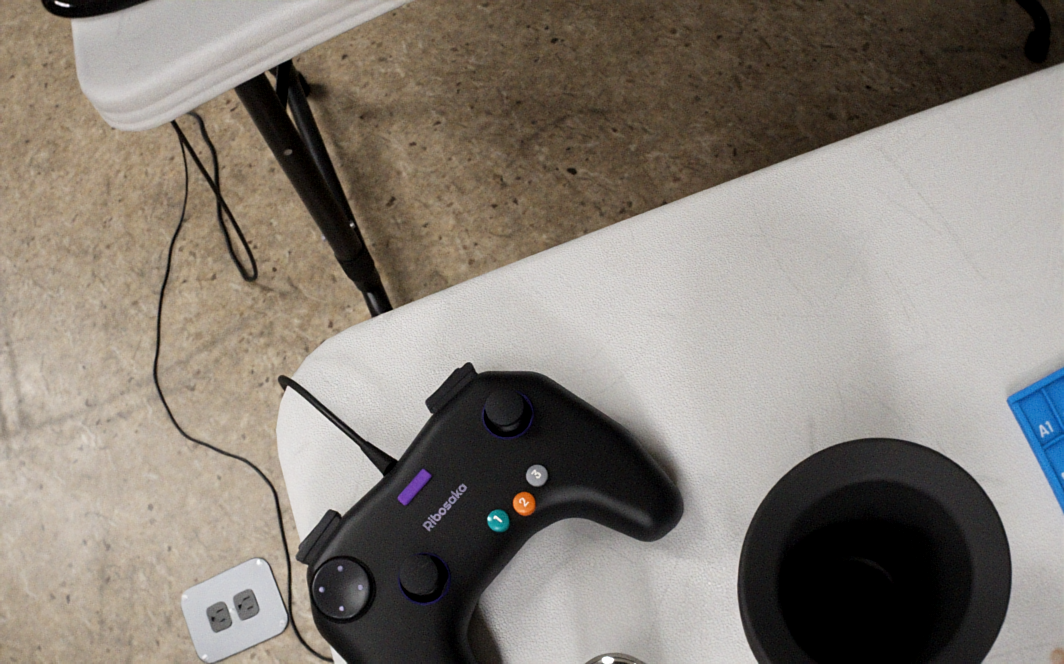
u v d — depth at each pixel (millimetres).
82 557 1147
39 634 1108
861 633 386
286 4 622
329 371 493
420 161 1324
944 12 1310
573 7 1408
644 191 1247
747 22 1348
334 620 400
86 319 1307
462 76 1380
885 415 437
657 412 456
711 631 408
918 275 465
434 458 425
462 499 416
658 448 449
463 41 1411
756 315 470
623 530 417
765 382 454
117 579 1126
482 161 1307
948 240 470
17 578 1147
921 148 496
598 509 414
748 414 449
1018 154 485
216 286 1291
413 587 392
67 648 1094
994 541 311
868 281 468
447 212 1280
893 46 1293
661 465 445
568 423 425
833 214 487
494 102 1349
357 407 482
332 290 1256
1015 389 430
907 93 1254
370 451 438
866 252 475
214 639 1073
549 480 416
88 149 1457
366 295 1143
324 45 1457
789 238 485
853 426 438
